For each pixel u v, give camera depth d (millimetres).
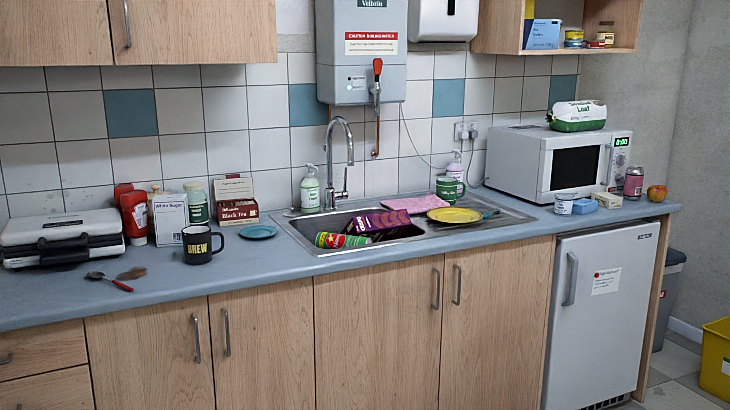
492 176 2489
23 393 1446
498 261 2008
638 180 2323
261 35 1719
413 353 1949
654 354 2973
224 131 2067
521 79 2563
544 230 2036
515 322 2117
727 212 2872
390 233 2057
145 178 1990
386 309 1855
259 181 2166
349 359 1842
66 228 1652
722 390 2594
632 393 2609
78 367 1487
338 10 1950
